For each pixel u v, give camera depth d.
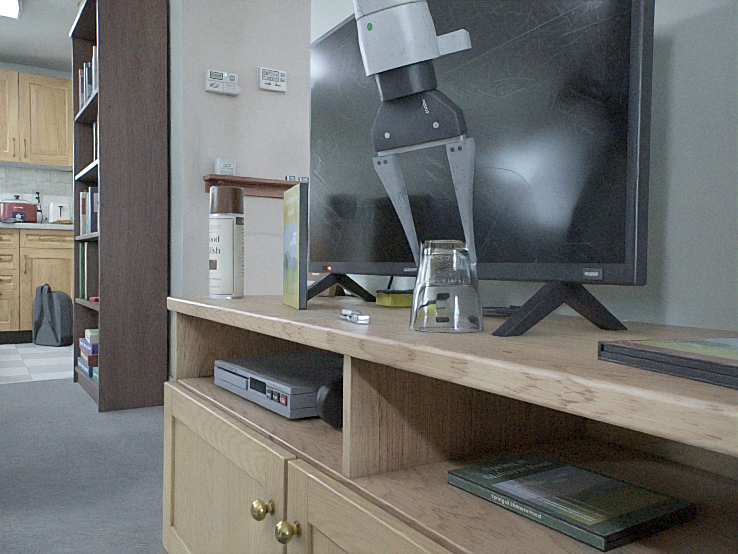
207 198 2.759
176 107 2.775
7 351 4.523
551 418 0.854
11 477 1.911
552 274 0.679
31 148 5.151
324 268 1.163
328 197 1.148
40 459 2.081
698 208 0.781
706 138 0.773
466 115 0.804
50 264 4.977
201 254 2.752
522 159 0.717
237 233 1.237
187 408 1.142
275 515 0.808
